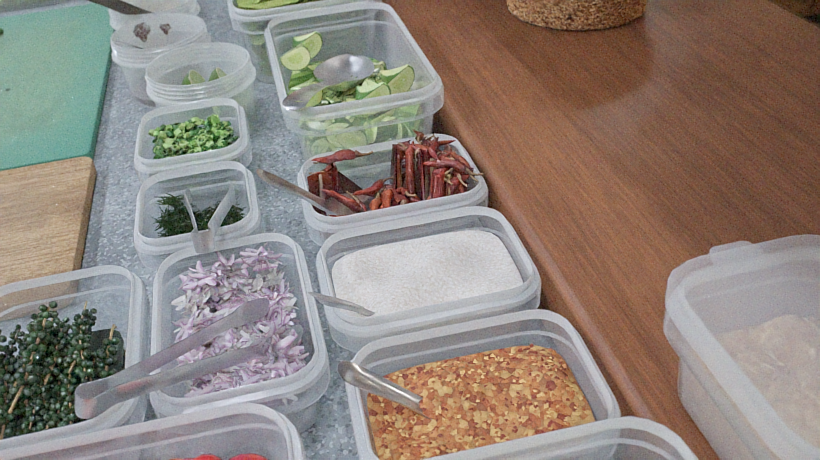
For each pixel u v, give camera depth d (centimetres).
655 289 44.6
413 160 57.6
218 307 48.9
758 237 47.9
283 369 41.8
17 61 90.4
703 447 35.6
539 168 56.0
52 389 43.9
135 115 79.2
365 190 57.2
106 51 90.9
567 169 55.7
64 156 70.7
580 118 61.7
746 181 53.0
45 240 59.4
